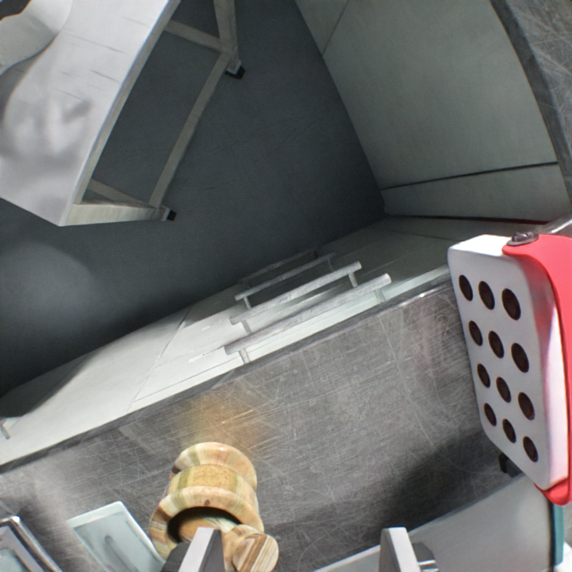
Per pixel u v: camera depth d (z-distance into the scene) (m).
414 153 0.813
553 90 0.344
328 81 1.176
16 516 0.371
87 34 0.453
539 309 0.253
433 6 0.495
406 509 0.412
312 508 0.404
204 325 0.818
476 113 0.541
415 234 0.790
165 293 1.257
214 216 1.227
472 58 0.482
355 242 0.983
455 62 0.524
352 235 1.109
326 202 1.240
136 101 1.151
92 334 1.264
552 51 0.336
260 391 0.378
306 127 1.197
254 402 0.379
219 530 0.124
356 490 0.403
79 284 1.234
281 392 0.379
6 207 1.175
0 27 0.360
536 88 0.360
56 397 0.774
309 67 1.165
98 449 0.379
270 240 1.249
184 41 1.127
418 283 0.505
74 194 0.497
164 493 0.328
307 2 0.950
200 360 0.595
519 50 0.353
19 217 1.184
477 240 0.338
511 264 0.261
